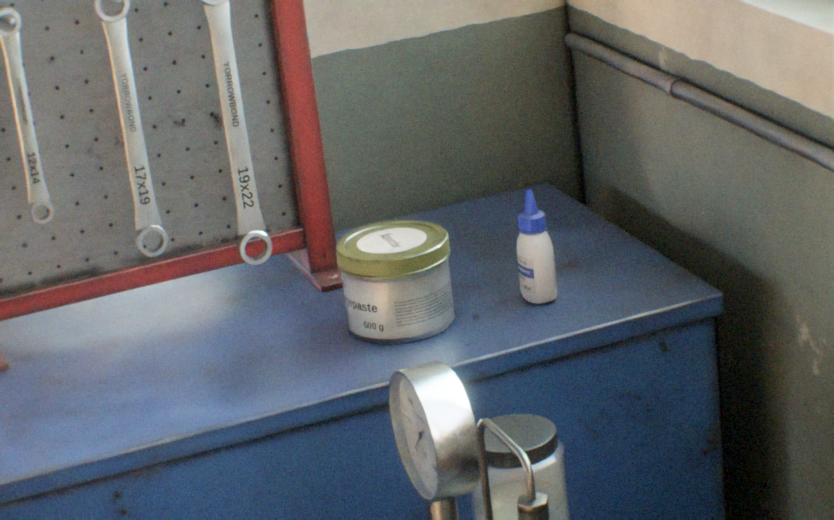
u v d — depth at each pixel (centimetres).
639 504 165.6
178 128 167.7
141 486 147.8
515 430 145.9
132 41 163.9
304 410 150.4
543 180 199.7
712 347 163.6
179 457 147.6
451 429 136.0
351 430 153.1
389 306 157.9
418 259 156.9
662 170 183.2
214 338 164.8
